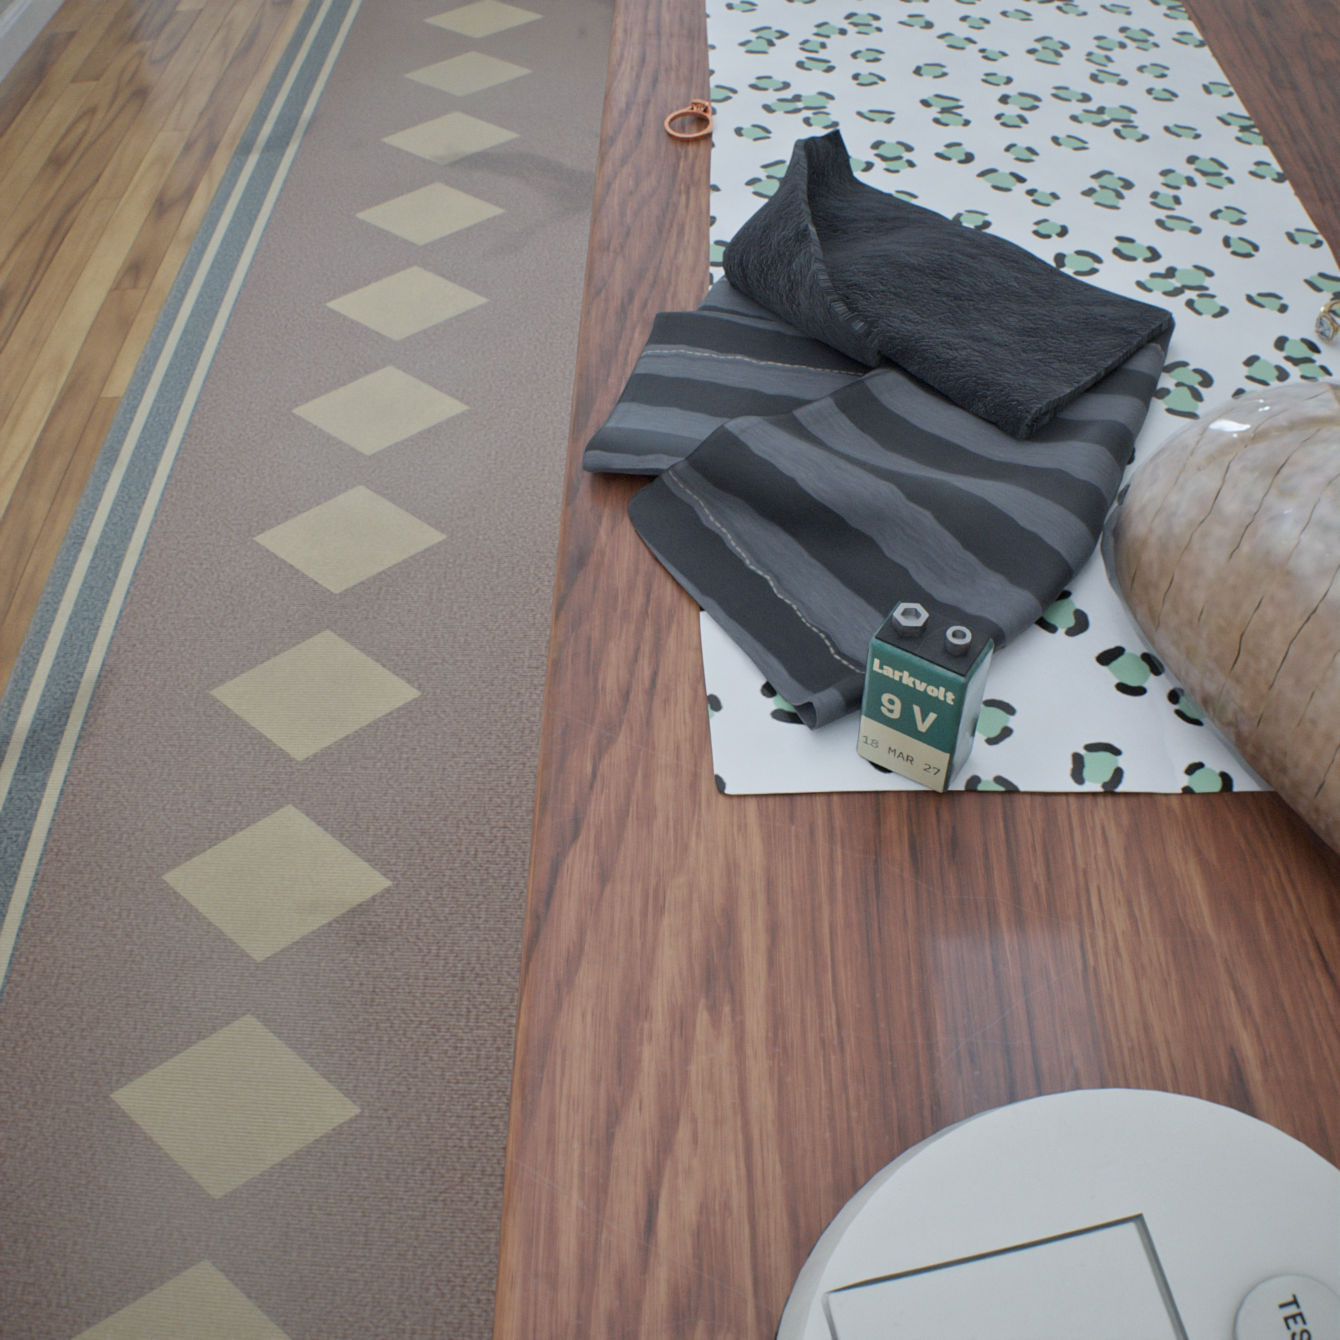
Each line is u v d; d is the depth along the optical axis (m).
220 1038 1.235
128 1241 1.110
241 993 1.265
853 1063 0.347
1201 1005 0.355
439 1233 1.123
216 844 1.370
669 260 0.567
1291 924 0.369
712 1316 0.307
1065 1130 0.298
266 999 1.262
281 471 1.717
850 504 0.443
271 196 2.133
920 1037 0.351
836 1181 0.327
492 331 1.891
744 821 0.394
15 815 1.390
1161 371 0.509
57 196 2.172
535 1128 0.337
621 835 0.391
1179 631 0.391
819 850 0.388
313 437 1.757
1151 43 0.705
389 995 1.266
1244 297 0.553
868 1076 0.345
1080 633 0.435
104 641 1.542
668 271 0.562
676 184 0.605
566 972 0.364
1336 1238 0.279
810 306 0.502
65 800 1.403
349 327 1.904
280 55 2.467
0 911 1.317
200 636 1.545
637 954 0.368
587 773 0.405
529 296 1.942
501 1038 1.239
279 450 1.742
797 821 0.394
